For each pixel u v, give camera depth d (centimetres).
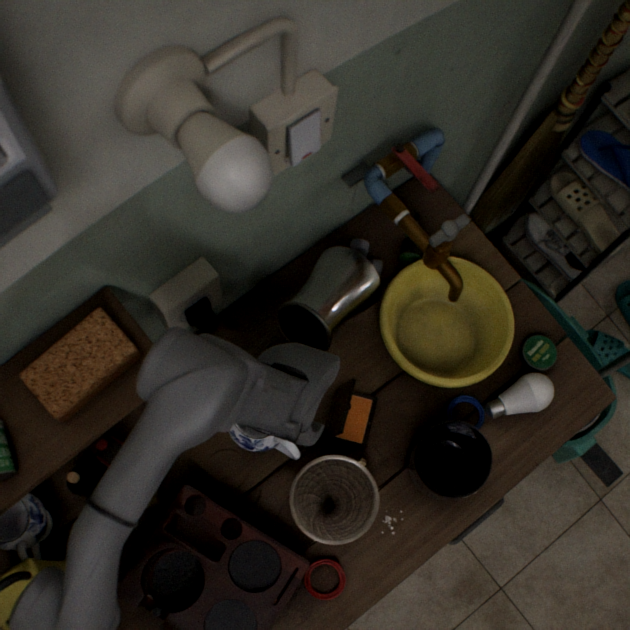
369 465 100.8
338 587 98.2
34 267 58.9
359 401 100.1
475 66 83.5
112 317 70.2
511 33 80.7
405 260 101.6
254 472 99.2
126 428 98.2
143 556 88.6
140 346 70.2
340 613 98.6
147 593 91.0
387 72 70.7
